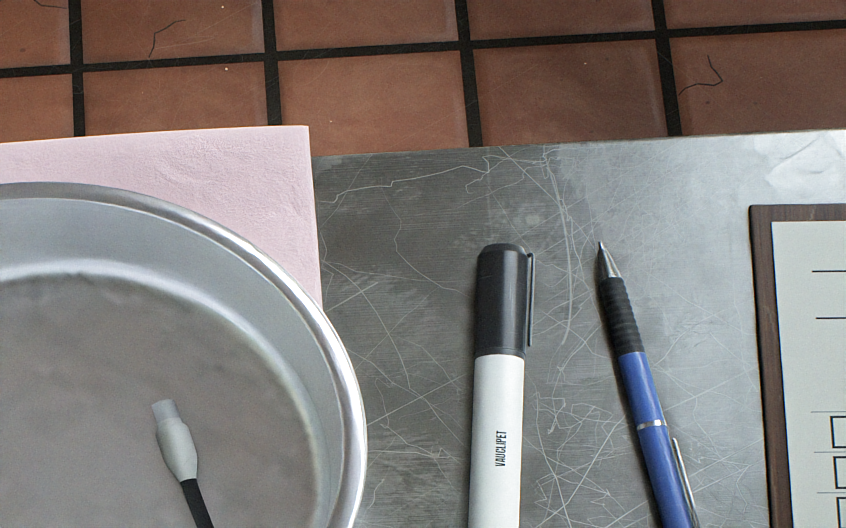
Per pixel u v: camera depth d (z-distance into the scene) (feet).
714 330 2.732
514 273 2.715
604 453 2.697
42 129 6.145
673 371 2.721
